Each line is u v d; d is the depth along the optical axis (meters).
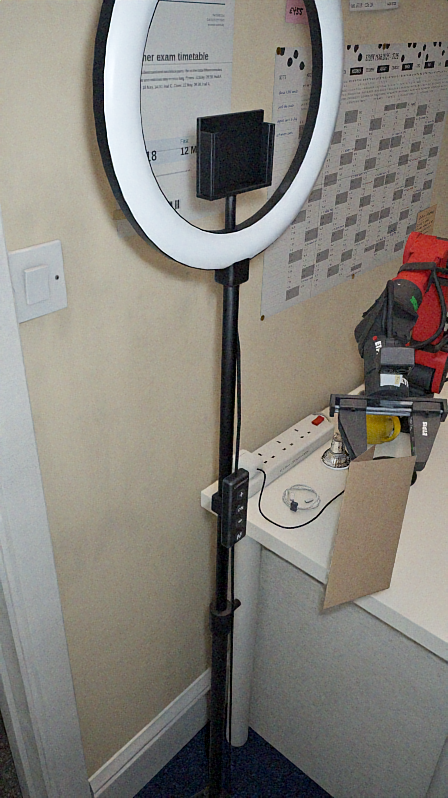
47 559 0.938
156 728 1.401
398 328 0.887
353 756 1.325
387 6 1.085
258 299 1.121
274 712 1.469
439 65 1.285
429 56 1.244
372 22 1.074
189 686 1.470
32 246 0.743
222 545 0.799
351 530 0.754
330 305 1.314
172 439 1.085
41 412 0.852
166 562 1.211
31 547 0.904
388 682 1.165
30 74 0.673
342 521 0.739
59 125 0.719
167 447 1.083
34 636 0.986
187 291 0.977
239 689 1.404
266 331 1.176
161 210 0.510
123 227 0.837
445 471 1.235
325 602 0.755
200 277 0.988
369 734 1.261
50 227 0.759
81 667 1.131
